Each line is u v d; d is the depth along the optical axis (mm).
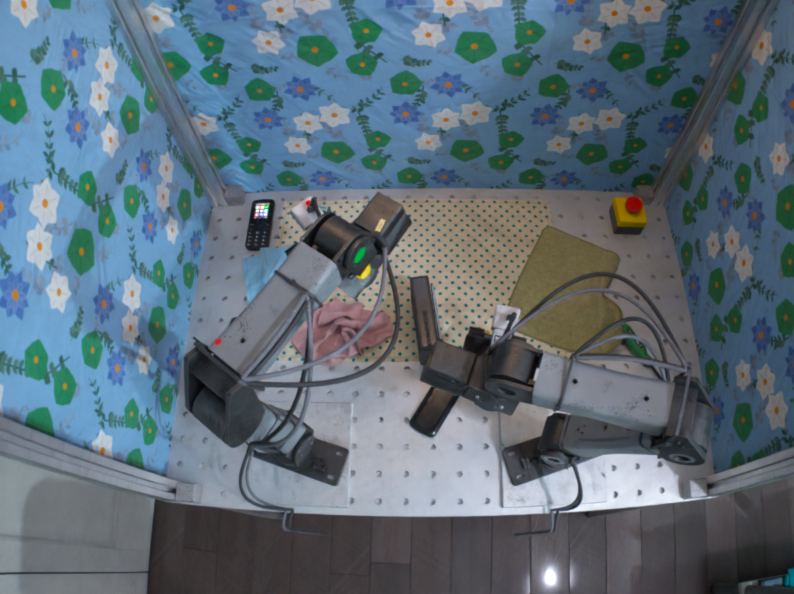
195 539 1622
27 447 540
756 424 809
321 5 788
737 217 880
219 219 1237
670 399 585
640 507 1212
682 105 952
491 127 1054
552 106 991
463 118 1033
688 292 1100
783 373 736
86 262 731
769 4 667
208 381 585
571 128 1044
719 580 1490
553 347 1073
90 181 730
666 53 839
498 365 657
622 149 1092
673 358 1053
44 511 1075
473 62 900
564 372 635
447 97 982
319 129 1065
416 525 1637
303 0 778
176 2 758
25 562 975
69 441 671
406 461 988
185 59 875
